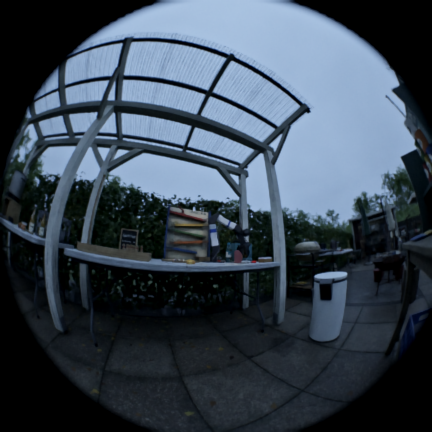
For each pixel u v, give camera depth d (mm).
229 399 255
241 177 2200
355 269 3059
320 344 604
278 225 1383
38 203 685
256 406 183
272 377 404
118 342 556
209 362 602
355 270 2922
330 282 725
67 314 467
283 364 510
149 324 1024
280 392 257
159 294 1444
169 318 1270
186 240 1398
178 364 535
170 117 1154
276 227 1401
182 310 1570
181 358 609
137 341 674
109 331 640
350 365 218
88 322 587
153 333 873
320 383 212
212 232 1211
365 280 1719
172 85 943
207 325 1211
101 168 1195
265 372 465
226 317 1443
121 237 1183
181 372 457
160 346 704
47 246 368
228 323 1275
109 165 1258
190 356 651
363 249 4791
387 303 581
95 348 341
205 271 904
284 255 1326
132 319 1019
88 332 459
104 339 500
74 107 510
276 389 290
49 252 372
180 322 1216
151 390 227
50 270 343
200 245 1457
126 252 788
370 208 15893
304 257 2071
